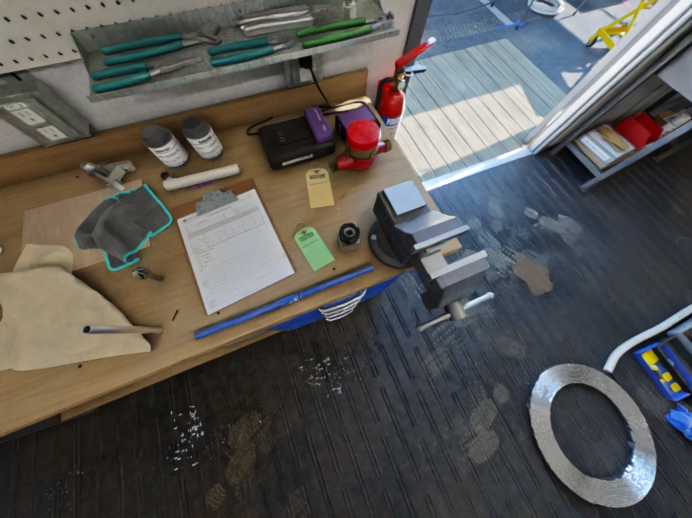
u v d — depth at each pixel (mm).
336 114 706
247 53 423
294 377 1245
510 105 2046
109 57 411
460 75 2174
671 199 1728
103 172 587
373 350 1303
